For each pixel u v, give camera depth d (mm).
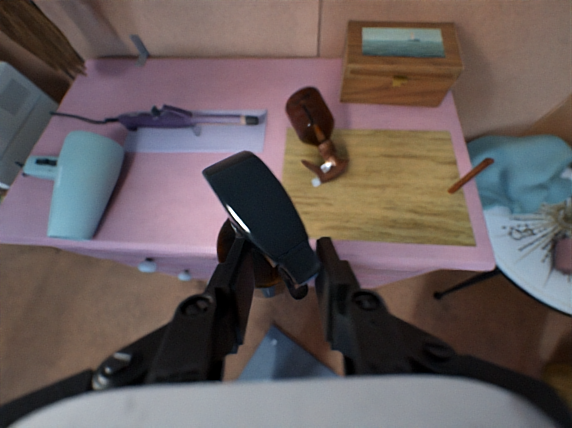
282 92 551
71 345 1075
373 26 480
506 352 984
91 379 60
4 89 560
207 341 60
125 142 512
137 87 582
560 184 657
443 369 59
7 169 572
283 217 99
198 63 605
